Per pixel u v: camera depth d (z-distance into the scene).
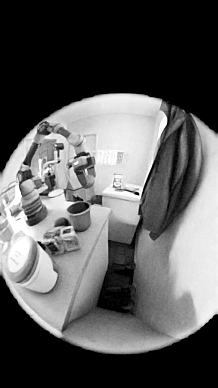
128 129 1.029
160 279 0.365
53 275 0.147
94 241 0.306
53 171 2.362
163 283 0.322
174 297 0.202
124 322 0.278
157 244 0.551
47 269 0.130
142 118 0.769
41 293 0.109
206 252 0.152
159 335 0.094
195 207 0.235
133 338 0.098
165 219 0.347
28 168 0.166
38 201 0.297
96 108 0.483
